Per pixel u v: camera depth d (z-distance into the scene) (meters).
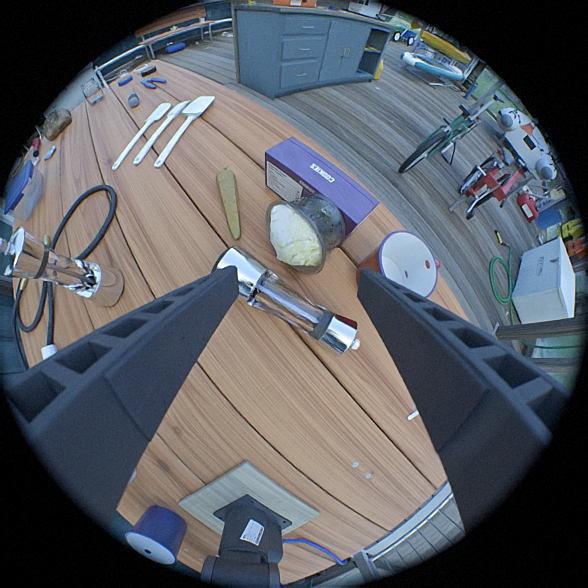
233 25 0.775
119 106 0.350
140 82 0.385
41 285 0.235
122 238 0.272
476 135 1.808
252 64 1.134
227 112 0.346
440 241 1.221
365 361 0.267
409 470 0.233
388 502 0.217
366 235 0.305
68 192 0.279
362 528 0.202
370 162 1.302
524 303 1.064
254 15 0.634
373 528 0.202
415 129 1.515
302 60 1.062
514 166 1.875
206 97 0.339
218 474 0.215
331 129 1.349
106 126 0.328
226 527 0.150
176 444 0.219
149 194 0.290
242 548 0.114
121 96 0.364
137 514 0.170
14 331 0.189
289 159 0.234
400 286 0.066
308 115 1.371
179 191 0.295
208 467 0.217
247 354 0.256
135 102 0.330
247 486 0.207
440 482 0.227
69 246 0.258
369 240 0.304
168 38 1.614
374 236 0.306
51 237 0.256
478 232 1.303
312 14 0.621
